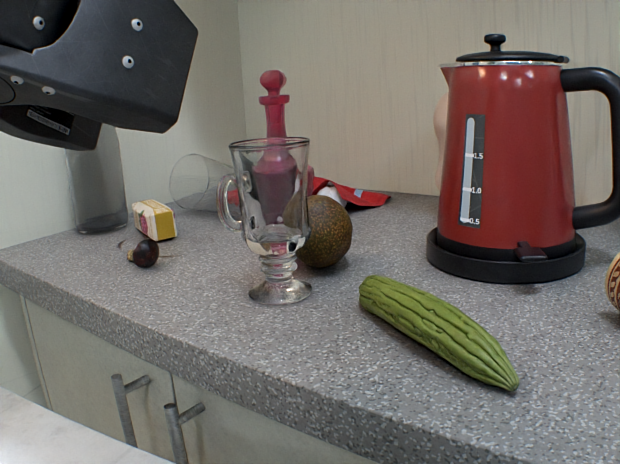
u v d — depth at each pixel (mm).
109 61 235
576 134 755
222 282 570
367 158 998
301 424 372
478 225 525
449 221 558
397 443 321
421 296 402
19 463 240
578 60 726
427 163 924
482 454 284
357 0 930
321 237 544
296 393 367
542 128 494
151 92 254
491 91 500
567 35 726
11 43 207
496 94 497
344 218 558
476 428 300
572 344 385
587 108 735
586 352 370
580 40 716
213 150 1105
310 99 1047
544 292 486
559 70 502
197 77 1047
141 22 249
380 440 329
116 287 570
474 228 529
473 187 525
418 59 887
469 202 530
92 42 230
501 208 511
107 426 685
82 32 227
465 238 540
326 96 1022
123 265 645
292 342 427
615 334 391
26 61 210
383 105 951
